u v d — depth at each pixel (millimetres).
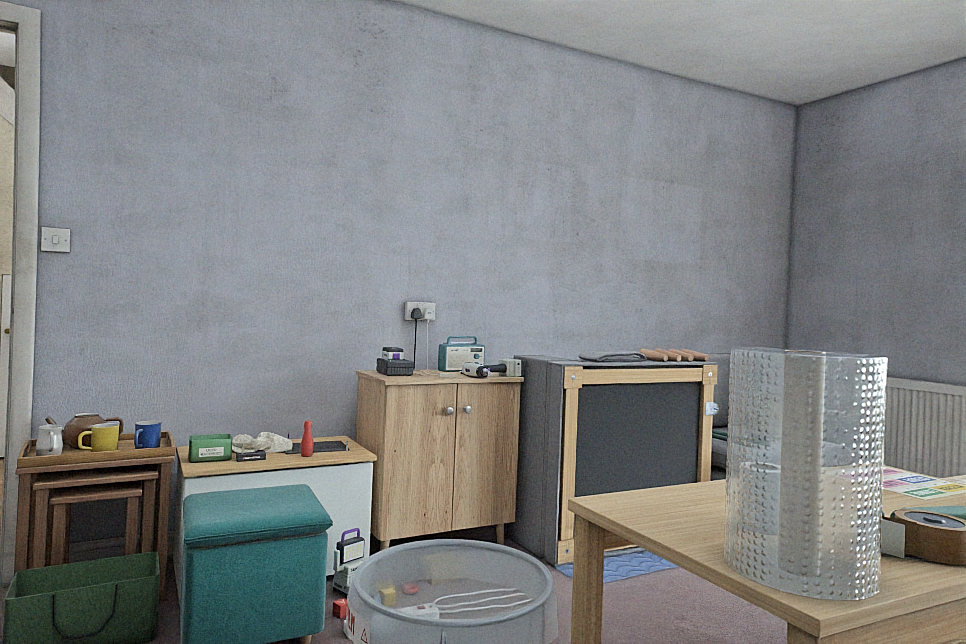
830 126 4175
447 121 3209
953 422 3434
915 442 3594
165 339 2658
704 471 3117
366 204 3030
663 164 3862
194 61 2683
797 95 4180
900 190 3790
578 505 1186
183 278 2682
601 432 2854
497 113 3337
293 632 2024
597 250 3655
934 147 3645
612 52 3573
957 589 907
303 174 2894
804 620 793
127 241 2588
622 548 2941
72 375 2517
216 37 2719
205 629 1919
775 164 4305
